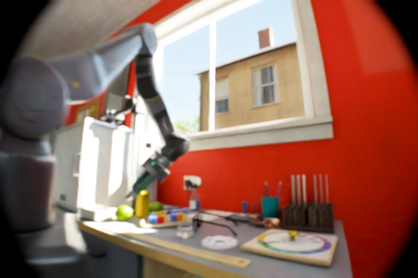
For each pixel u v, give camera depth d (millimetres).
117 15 1942
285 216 662
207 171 1136
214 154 1127
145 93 612
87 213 738
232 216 843
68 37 2199
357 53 789
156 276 536
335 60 840
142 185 659
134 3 1803
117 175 1013
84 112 2195
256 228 671
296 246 428
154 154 1243
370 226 682
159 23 1612
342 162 775
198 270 384
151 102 635
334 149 799
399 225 621
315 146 844
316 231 590
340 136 793
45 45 2276
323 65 867
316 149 840
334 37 851
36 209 213
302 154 869
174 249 448
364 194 713
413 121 641
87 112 2142
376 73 738
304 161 860
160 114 678
